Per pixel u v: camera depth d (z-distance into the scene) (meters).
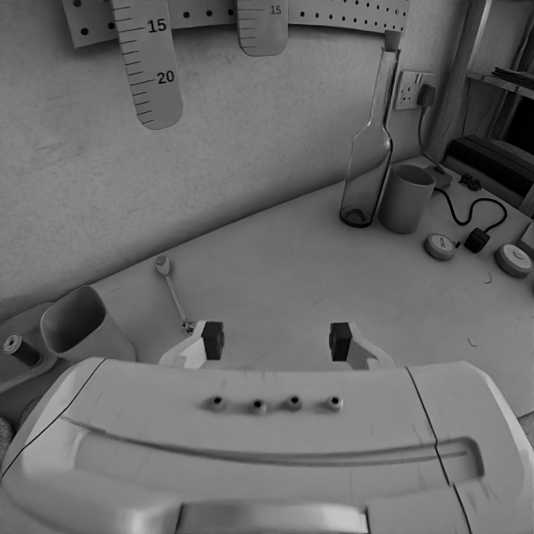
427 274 0.357
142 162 0.316
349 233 0.421
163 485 0.066
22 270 0.298
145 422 0.084
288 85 0.352
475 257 0.378
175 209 0.390
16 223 0.261
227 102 0.324
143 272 0.375
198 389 0.099
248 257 0.390
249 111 0.349
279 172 0.456
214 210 0.433
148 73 0.211
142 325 0.314
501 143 0.749
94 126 0.254
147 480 0.067
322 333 0.302
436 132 0.606
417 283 0.347
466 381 0.091
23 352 0.243
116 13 0.162
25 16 0.150
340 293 0.341
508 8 0.468
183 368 0.111
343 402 0.091
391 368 0.106
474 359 0.262
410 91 0.481
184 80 0.276
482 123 0.825
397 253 0.388
